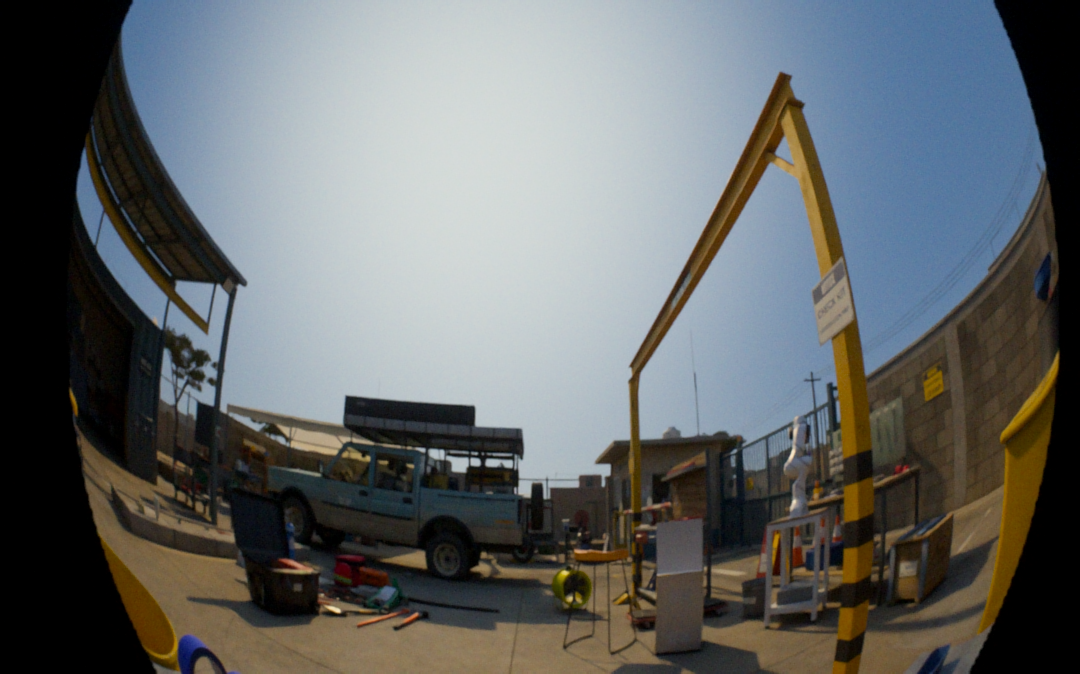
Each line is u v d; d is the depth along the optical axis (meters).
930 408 3.870
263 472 11.467
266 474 11.664
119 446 3.458
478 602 4.683
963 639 0.458
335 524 6.281
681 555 2.737
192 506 4.179
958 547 1.656
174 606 0.943
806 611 2.616
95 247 1.966
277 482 6.315
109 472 1.595
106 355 3.324
